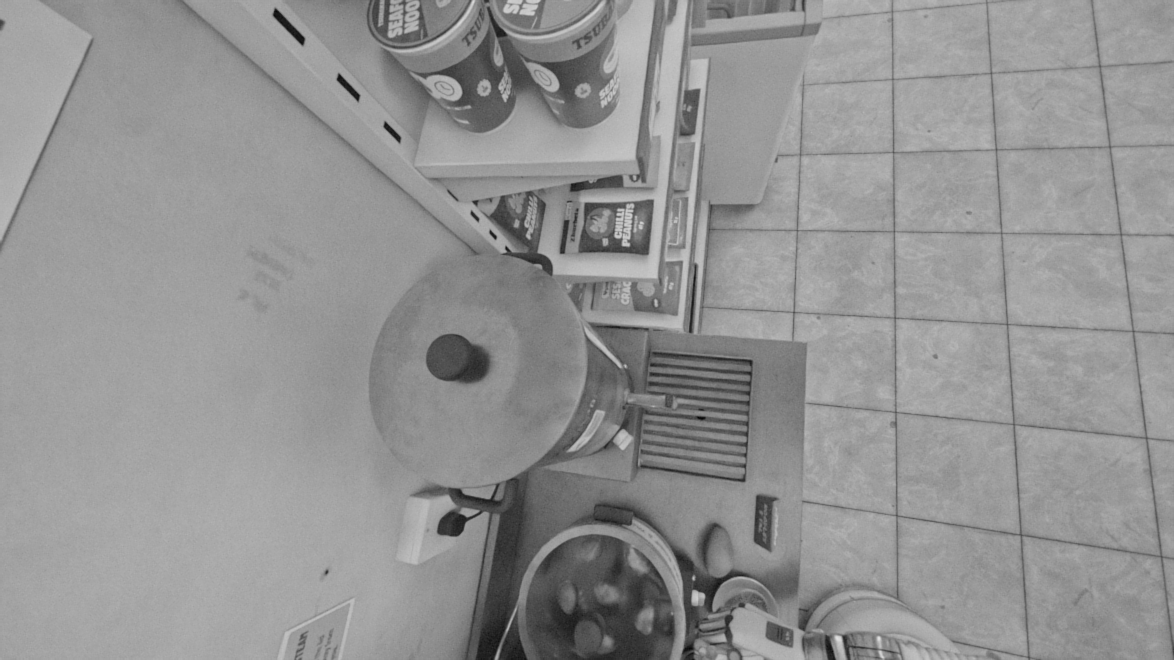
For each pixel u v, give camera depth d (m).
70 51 0.214
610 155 0.353
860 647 0.524
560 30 0.260
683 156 0.951
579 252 0.639
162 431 0.267
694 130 0.972
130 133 0.240
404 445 0.361
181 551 0.283
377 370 0.385
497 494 0.730
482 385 0.346
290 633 0.369
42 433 0.217
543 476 0.831
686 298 0.907
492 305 0.362
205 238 0.281
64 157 0.216
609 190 0.667
